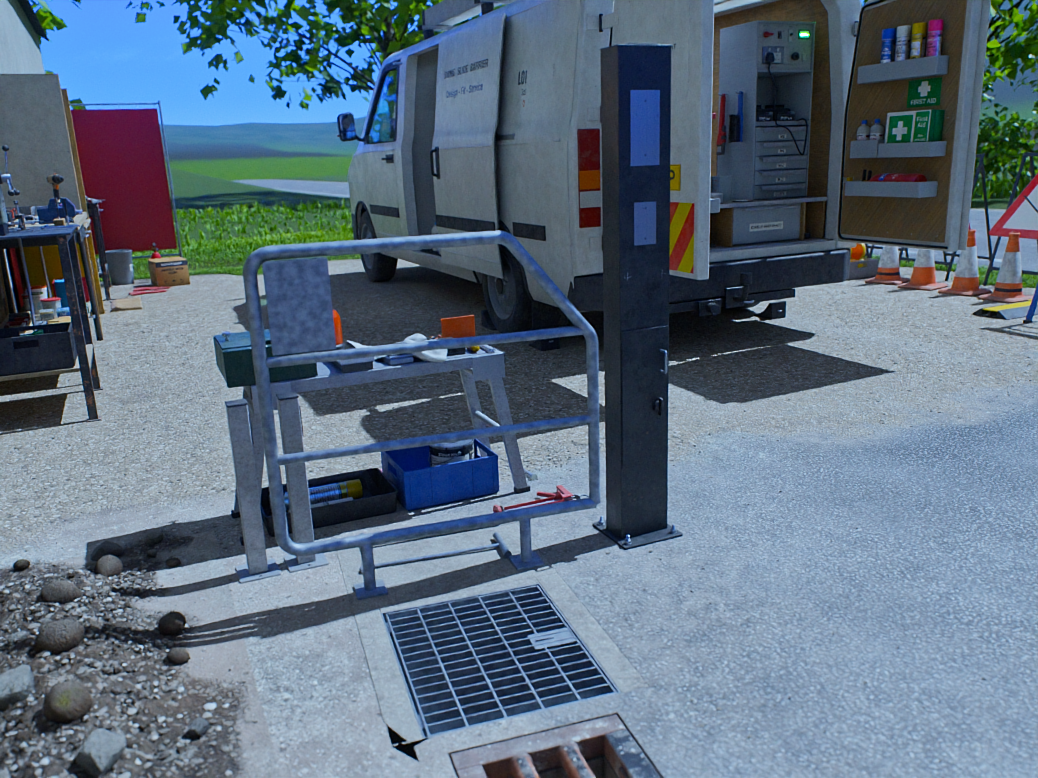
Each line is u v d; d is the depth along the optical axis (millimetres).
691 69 3574
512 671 1950
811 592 2212
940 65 4145
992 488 2817
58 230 3968
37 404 4348
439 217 5878
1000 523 2560
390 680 1912
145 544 2662
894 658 1915
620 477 2493
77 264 4410
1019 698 1761
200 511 2901
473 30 5145
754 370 4426
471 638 2093
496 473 2922
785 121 5008
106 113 8686
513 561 2431
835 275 5057
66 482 3227
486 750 1674
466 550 2502
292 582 2380
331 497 2879
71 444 3680
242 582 2383
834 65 4854
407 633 2114
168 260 8557
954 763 1586
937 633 2005
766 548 2464
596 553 2477
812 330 5317
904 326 5321
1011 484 2843
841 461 3112
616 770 1662
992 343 4790
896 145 4379
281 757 1677
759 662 1921
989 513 2631
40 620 2075
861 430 3437
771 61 4862
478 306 6675
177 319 6657
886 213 4638
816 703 1772
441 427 3701
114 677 1872
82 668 1865
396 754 1672
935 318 5502
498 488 2938
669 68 2252
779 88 5260
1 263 5600
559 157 4368
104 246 8553
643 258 2352
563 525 2673
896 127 4381
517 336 2253
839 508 2712
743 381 4227
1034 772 1555
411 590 2308
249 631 2138
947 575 2269
